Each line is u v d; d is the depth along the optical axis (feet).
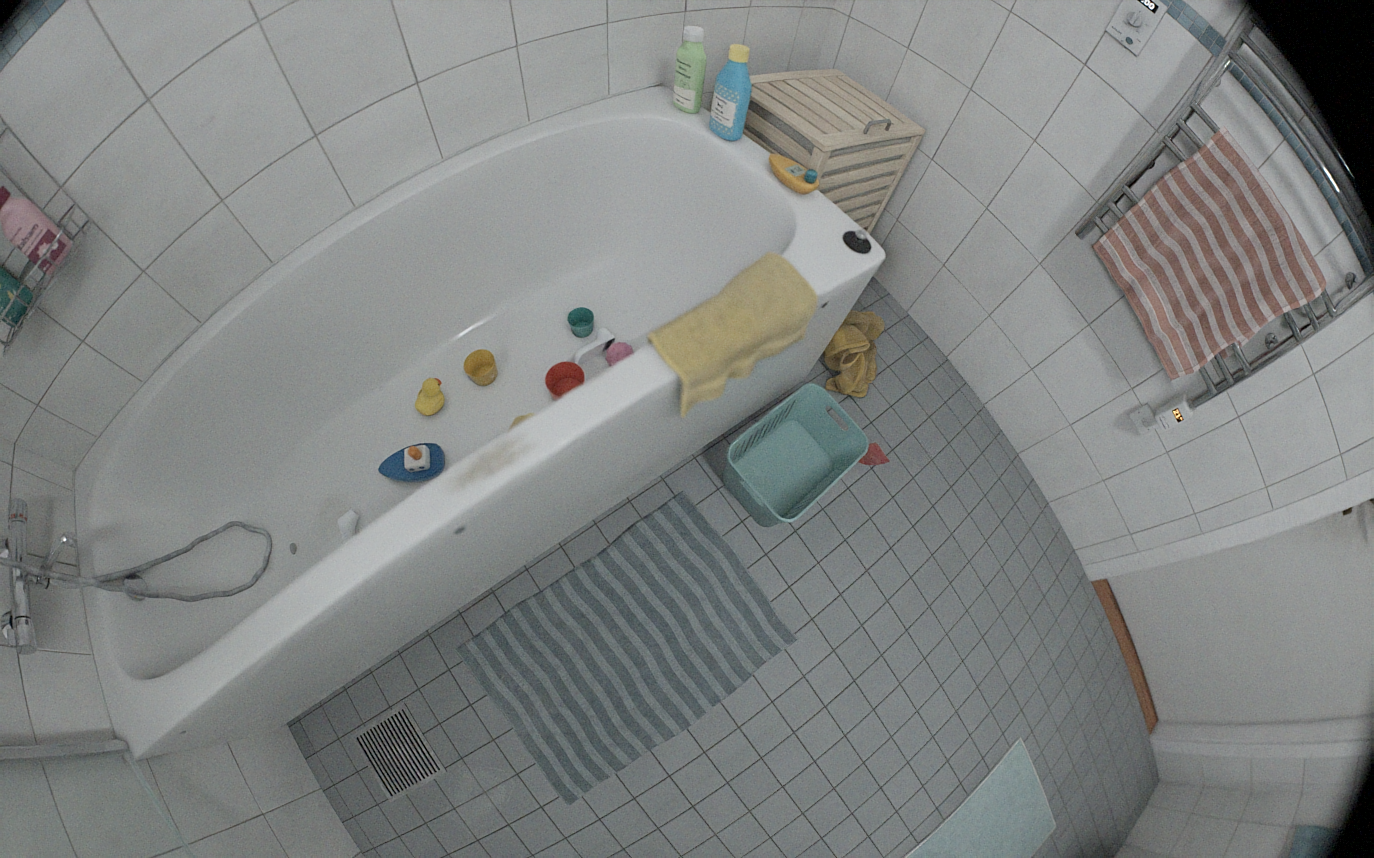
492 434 3.354
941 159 2.847
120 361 1.742
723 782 3.150
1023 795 2.944
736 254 2.988
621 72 2.502
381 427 3.362
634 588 3.553
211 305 2.078
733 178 2.586
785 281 2.102
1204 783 1.964
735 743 3.239
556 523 2.917
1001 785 2.999
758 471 3.829
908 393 4.094
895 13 2.083
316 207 2.131
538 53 2.073
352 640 2.327
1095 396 2.751
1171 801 2.324
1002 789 2.985
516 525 2.475
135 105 0.785
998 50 1.675
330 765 3.066
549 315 3.640
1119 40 0.807
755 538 3.686
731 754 3.214
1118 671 3.260
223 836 1.722
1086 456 3.105
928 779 3.097
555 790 3.103
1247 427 1.349
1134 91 0.999
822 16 2.539
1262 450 1.247
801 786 3.129
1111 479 2.906
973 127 2.367
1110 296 2.175
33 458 1.398
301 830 2.430
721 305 2.029
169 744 1.633
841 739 3.234
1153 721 3.014
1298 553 1.036
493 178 2.602
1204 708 2.235
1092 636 3.395
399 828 2.950
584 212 3.257
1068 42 1.163
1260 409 1.187
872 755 3.186
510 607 3.507
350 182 2.151
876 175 3.068
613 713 3.289
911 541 3.687
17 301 0.751
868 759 3.177
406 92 1.856
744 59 1.929
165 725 1.440
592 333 3.593
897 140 2.700
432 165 2.412
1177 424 1.872
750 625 3.482
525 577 3.574
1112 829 2.674
